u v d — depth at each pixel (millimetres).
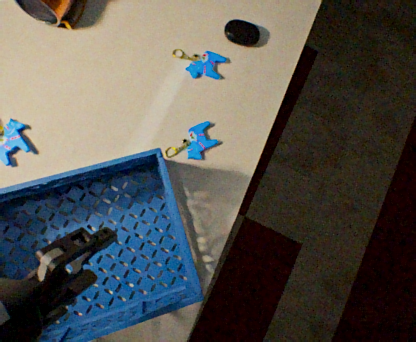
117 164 589
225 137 705
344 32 1756
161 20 710
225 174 696
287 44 755
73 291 426
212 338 1464
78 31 677
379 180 1693
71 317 607
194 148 680
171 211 642
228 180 695
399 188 1708
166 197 643
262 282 1531
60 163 642
